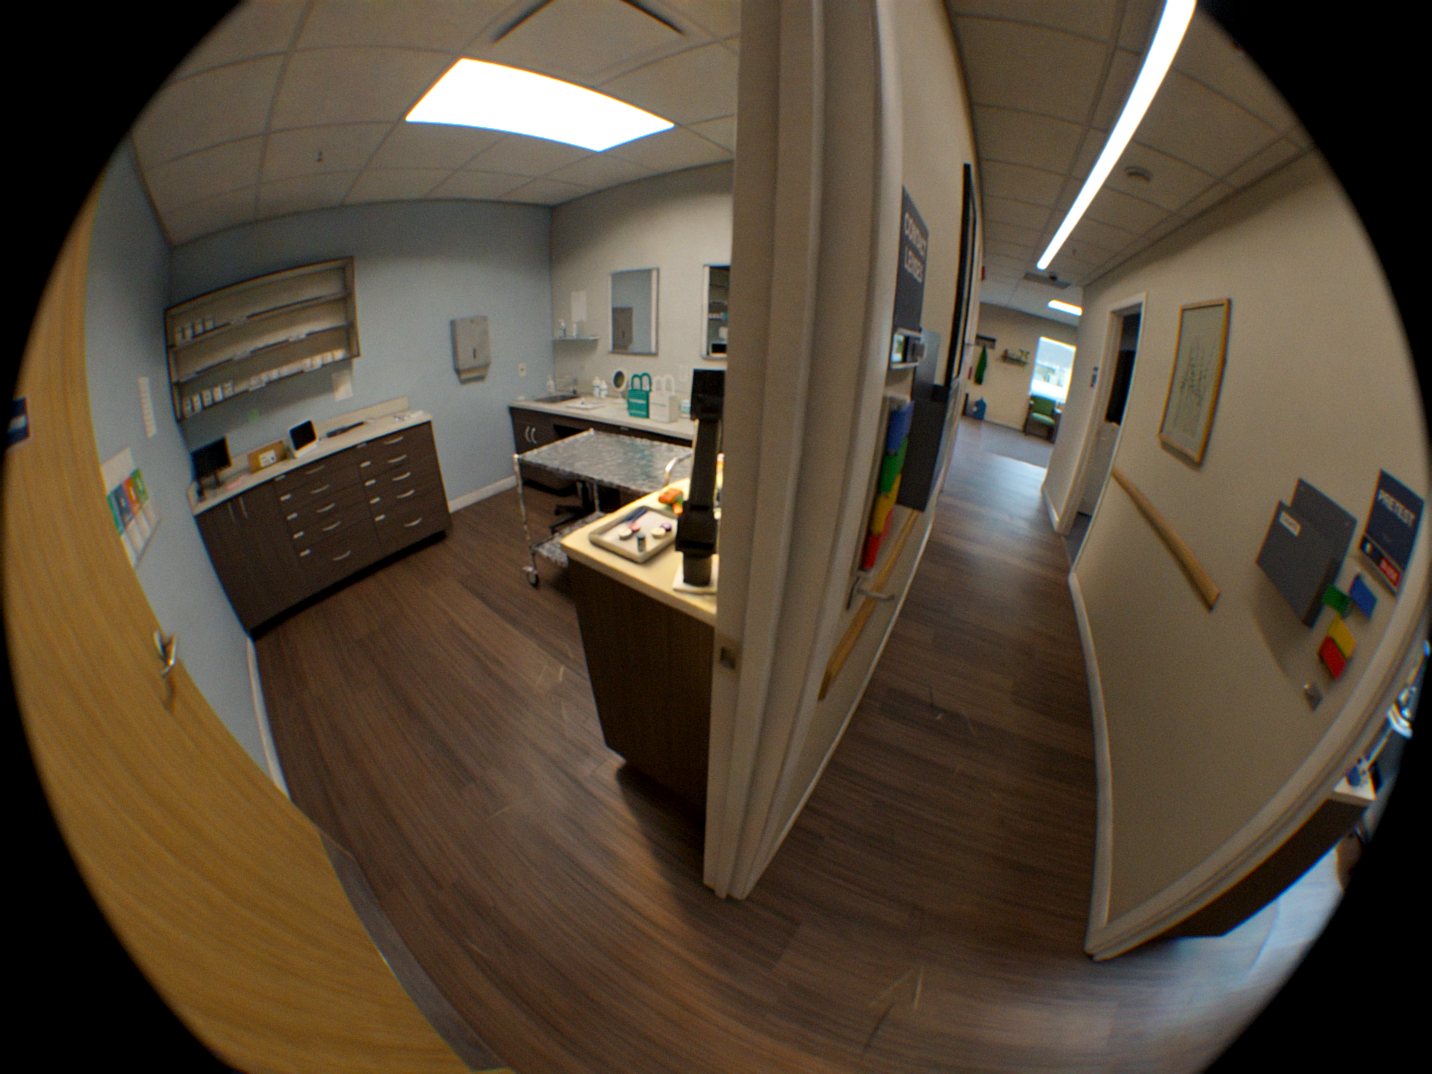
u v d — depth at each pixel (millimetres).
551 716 1560
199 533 1151
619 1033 599
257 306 1308
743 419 393
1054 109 670
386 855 907
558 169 1982
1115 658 1468
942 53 411
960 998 617
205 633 872
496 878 957
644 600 880
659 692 999
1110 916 608
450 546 2648
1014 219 2000
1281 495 481
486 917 835
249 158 491
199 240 727
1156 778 793
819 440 372
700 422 866
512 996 636
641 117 1387
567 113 1254
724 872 869
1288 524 418
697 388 879
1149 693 1062
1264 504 569
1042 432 7206
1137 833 742
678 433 2374
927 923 863
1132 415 1807
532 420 3137
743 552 456
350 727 1310
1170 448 1289
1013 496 3947
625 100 1204
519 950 769
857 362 325
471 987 623
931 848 1092
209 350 1118
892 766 1402
